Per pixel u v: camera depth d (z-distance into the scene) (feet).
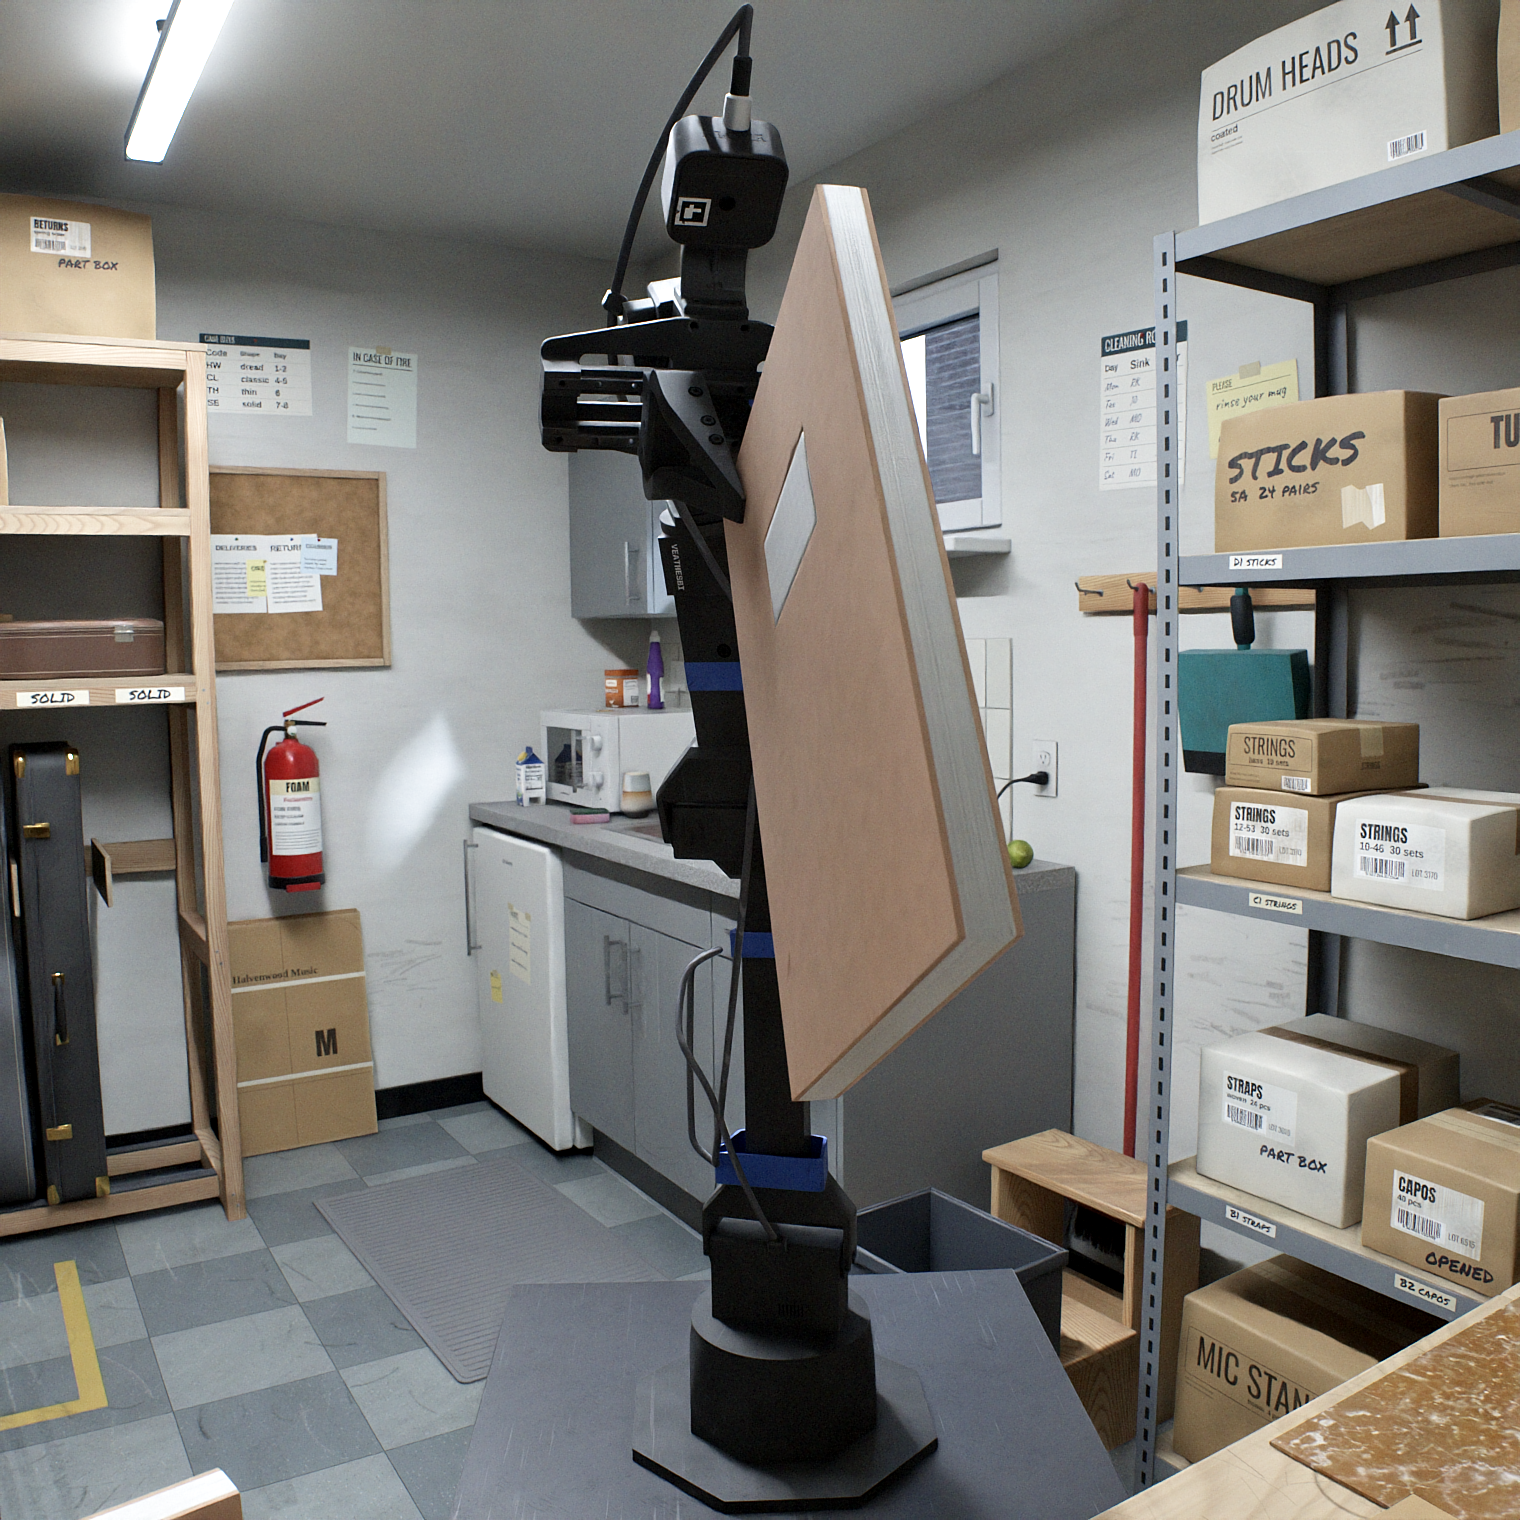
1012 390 8.998
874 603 1.106
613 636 13.498
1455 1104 6.112
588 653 13.366
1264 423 5.824
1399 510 5.309
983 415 9.377
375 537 12.131
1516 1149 5.275
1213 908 6.061
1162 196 7.769
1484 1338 2.702
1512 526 4.808
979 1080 8.360
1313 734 5.718
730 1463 2.735
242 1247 9.742
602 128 9.742
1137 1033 8.085
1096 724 8.520
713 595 2.338
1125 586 8.157
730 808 2.591
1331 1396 2.546
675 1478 2.704
